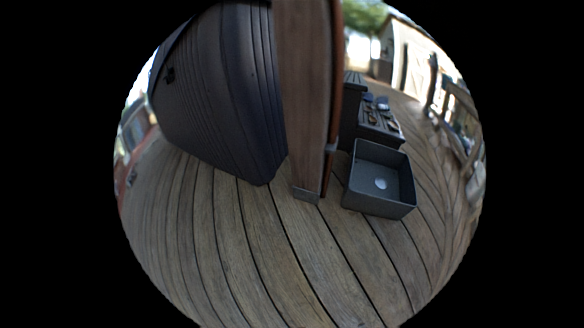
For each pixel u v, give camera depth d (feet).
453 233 0.681
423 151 2.183
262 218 1.493
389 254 1.020
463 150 1.309
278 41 0.434
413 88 6.994
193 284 0.676
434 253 0.711
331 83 0.672
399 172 1.707
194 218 1.424
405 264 0.844
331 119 0.841
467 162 1.000
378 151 1.749
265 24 0.590
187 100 0.970
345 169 1.946
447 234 0.772
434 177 1.639
